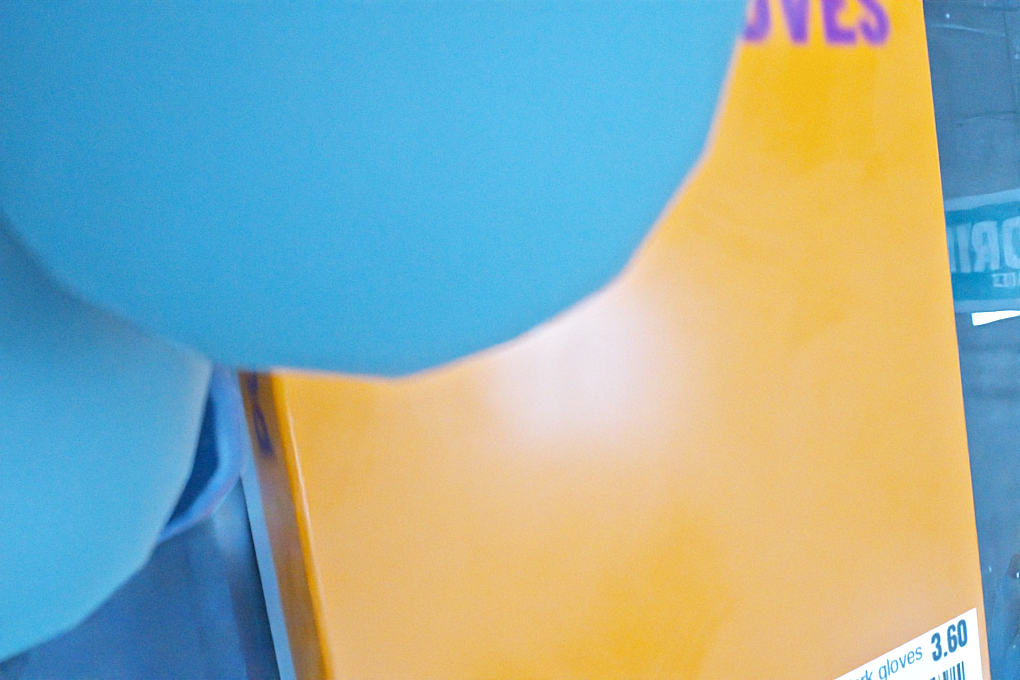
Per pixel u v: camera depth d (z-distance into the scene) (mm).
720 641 142
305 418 107
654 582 135
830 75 154
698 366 139
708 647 141
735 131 143
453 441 118
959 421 174
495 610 121
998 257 245
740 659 145
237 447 51
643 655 134
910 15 165
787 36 148
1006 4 246
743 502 145
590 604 129
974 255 240
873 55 160
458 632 118
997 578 247
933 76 230
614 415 131
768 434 147
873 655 161
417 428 115
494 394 121
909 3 165
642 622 134
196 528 138
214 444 50
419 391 115
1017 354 250
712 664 141
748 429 145
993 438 245
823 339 154
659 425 135
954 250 235
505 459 122
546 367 125
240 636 141
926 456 169
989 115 242
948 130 233
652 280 134
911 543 167
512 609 123
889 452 163
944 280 171
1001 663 248
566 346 127
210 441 50
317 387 108
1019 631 253
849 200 157
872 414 161
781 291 149
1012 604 251
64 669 128
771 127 147
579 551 128
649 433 134
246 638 142
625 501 132
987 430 243
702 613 140
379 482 112
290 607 119
